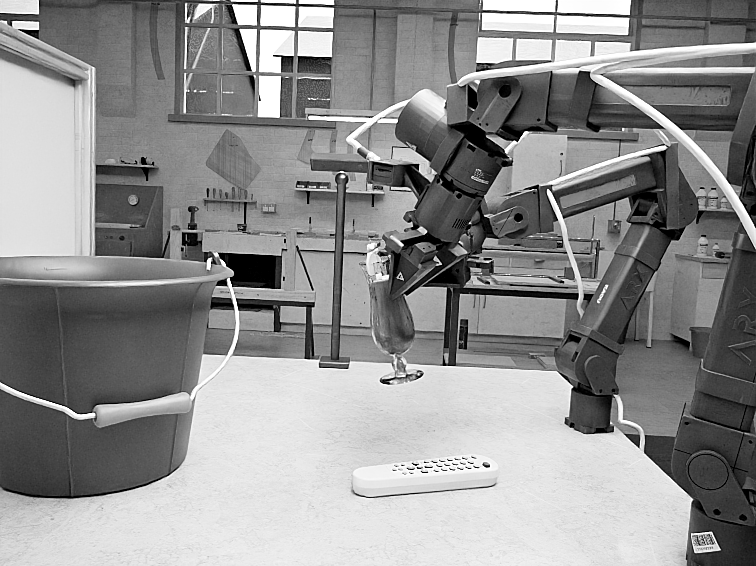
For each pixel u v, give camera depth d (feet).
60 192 4.283
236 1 21.531
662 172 3.192
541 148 21.228
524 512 2.406
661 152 3.179
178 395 2.427
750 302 1.899
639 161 3.225
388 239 2.227
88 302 2.198
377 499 2.458
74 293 2.167
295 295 16.408
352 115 20.532
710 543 1.990
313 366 4.477
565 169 22.223
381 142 22.402
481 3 22.308
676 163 3.175
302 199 22.714
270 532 2.172
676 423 13.189
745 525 1.949
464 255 2.559
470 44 21.951
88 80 4.398
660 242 3.292
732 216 22.136
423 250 2.297
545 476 2.751
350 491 2.517
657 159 3.184
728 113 1.891
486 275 16.047
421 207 2.376
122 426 2.357
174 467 2.606
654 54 1.891
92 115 4.482
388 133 22.362
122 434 2.364
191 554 2.014
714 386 1.952
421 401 3.763
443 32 21.951
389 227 22.679
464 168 2.240
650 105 1.977
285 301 16.451
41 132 4.015
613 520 2.374
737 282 1.912
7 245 3.709
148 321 2.326
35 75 3.918
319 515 2.309
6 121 3.644
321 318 20.763
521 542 2.183
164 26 22.333
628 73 1.997
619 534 2.270
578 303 3.401
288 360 4.619
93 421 2.263
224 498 2.408
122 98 22.389
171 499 2.380
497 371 4.577
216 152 22.653
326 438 3.086
